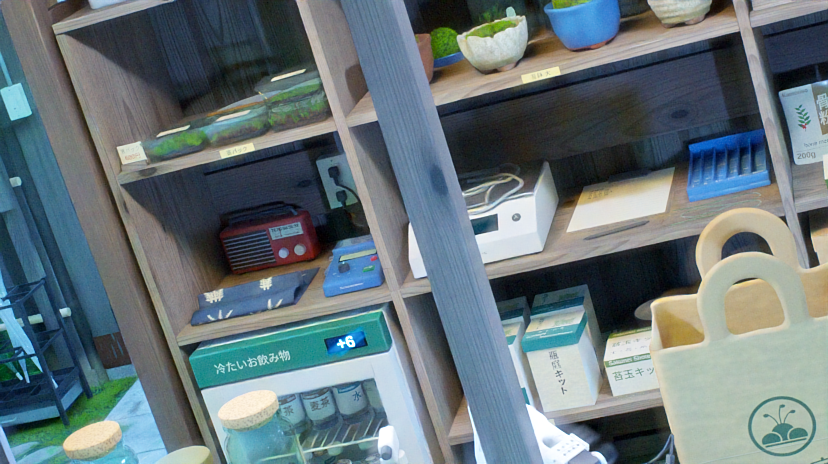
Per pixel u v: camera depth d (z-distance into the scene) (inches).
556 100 140.53
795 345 75.37
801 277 81.03
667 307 82.83
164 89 144.85
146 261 133.72
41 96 129.78
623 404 129.75
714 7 124.29
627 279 146.22
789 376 75.94
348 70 129.78
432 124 62.86
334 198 146.05
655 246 144.44
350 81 129.65
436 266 64.32
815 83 127.71
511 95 142.44
